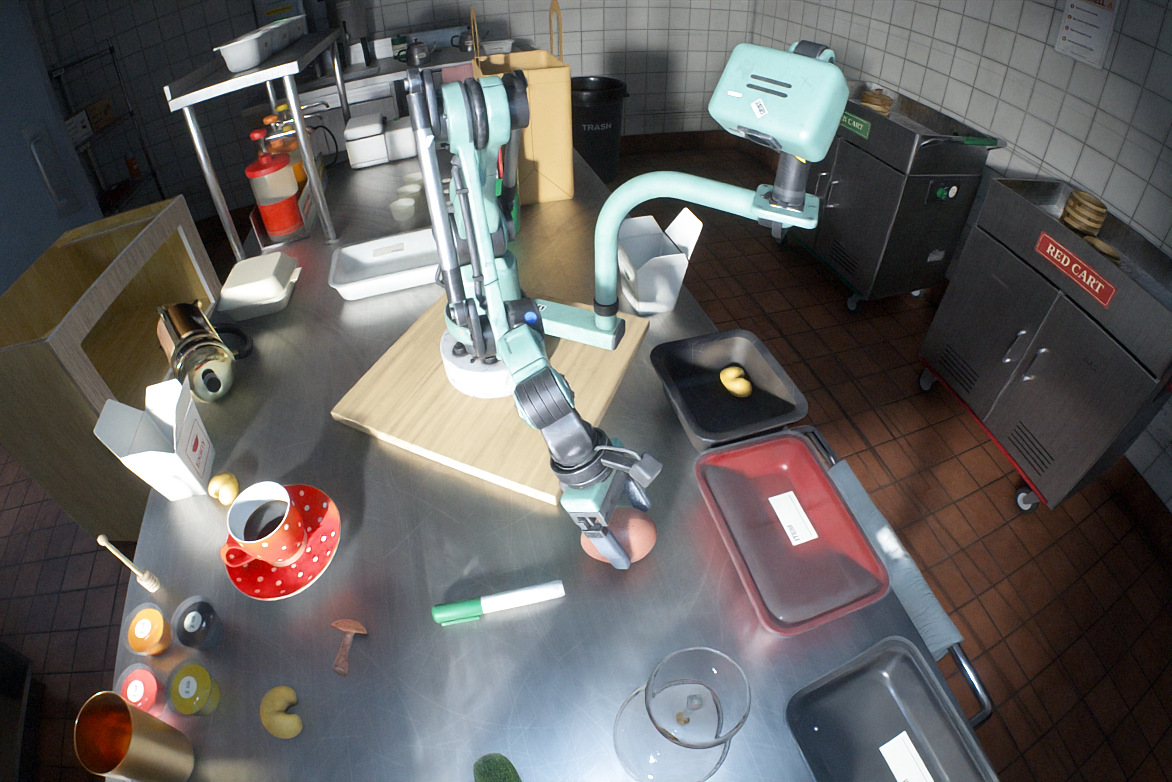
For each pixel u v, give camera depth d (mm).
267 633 476
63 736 911
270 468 634
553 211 1125
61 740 900
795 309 2315
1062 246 1164
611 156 3154
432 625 498
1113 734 916
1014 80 1566
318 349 806
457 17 2675
